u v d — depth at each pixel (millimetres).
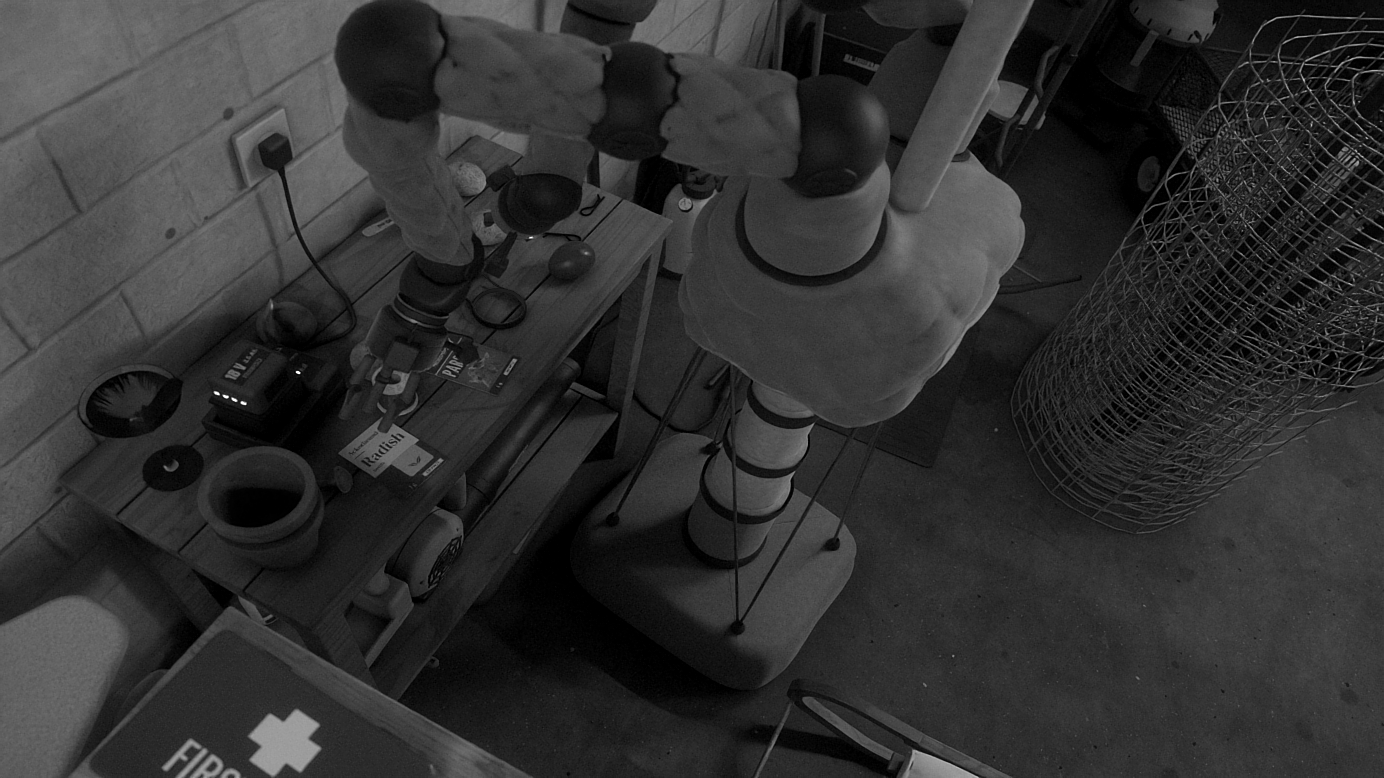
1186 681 2026
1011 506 2253
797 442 1478
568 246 1395
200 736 707
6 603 1134
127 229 1019
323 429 1204
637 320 1719
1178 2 3019
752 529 1700
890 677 1937
